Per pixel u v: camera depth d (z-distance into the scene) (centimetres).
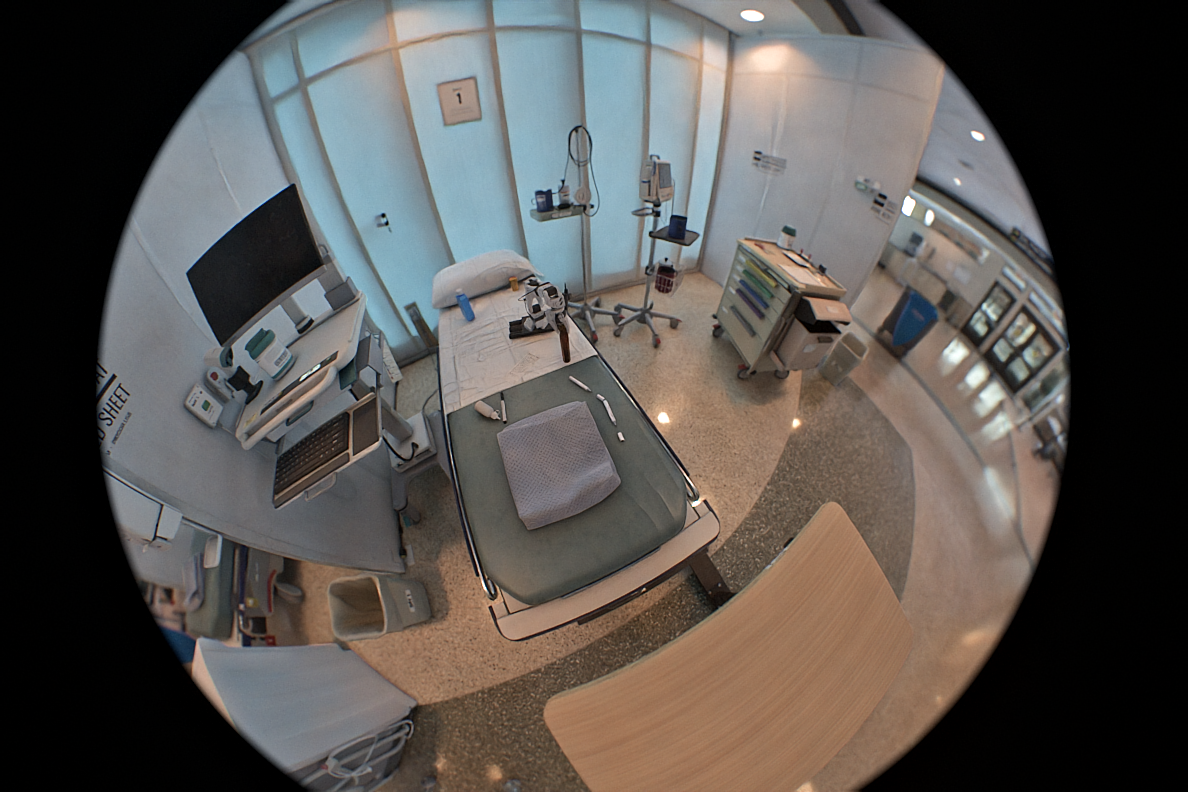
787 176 129.9
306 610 68.7
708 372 178.9
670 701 21.3
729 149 159.9
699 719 17.9
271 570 62.4
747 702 18.0
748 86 99.3
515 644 81.1
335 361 46.9
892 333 188.2
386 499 117.6
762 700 17.4
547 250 193.3
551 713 21.0
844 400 152.7
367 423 55.8
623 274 245.1
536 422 77.8
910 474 99.7
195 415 21.1
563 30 63.5
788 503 113.0
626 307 214.3
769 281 119.7
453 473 85.5
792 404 155.5
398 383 188.4
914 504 84.9
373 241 122.5
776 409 154.1
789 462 128.6
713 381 173.3
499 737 46.8
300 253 40.4
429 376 191.1
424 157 101.8
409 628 79.7
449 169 115.4
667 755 13.8
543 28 59.7
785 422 146.8
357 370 58.7
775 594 30.3
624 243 217.8
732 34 66.5
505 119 104.5
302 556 46.1
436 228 140.5
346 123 59.8
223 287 26.2
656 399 166.1
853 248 111.8
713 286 261.6
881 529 85.3
